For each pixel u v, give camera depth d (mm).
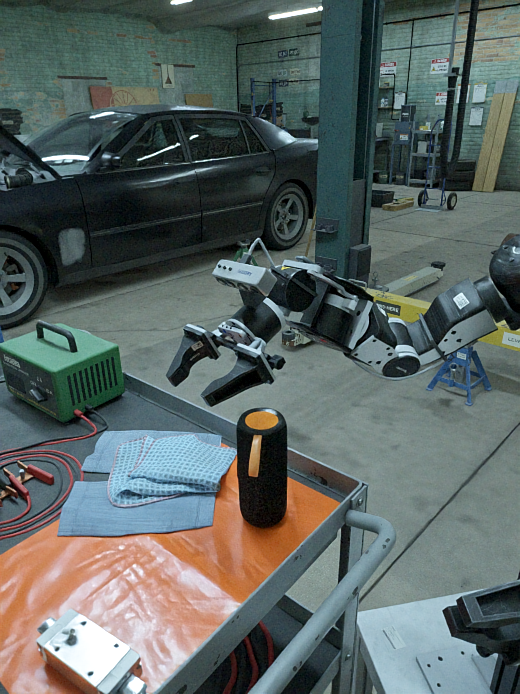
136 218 4169
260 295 644
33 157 3630
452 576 1678
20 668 559
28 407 1064
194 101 12124
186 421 1003
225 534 730
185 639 586
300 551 660
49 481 836
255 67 12477
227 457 879
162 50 11266
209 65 12232
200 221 4653
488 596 371
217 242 4925
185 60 11738
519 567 1706
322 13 3185
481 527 1872
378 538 669
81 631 557
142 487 795
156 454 863
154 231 4331
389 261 5176
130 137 4162
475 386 2819
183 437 914
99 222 3947
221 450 900
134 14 10474
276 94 12291
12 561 694
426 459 2241
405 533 1853
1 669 558
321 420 2541
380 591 1632
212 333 673
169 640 585
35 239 4122
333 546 1804
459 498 2013
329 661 910
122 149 4097
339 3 3089
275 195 5318
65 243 3801
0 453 914
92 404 1027
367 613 1029
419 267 4958
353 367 3058
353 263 3670
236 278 621
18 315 3727
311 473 835
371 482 2110
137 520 752
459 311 728
